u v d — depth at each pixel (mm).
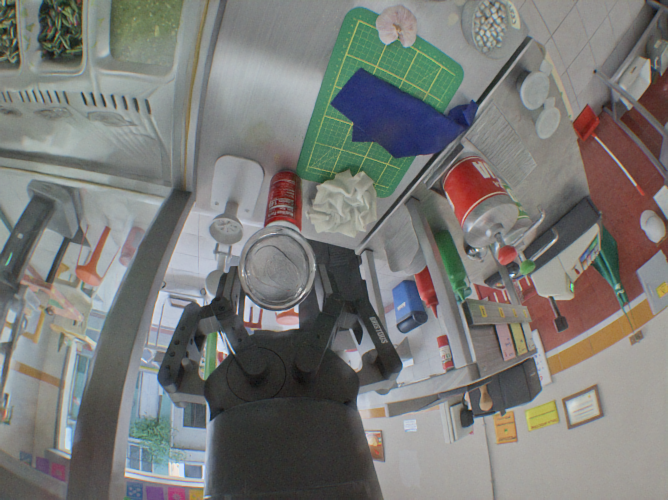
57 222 1126
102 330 172
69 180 324
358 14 222
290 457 58
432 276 416
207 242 1980
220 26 216
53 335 2308
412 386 401
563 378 1145
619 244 864
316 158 410
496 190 333
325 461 60
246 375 102
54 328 1806
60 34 128
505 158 407
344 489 54
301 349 115
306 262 182
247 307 3143
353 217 521
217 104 307
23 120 173
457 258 560
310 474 55
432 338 2628
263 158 401
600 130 954
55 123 220
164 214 329
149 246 275
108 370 152
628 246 786
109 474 94
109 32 176
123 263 1601
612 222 927
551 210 567
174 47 239
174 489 2035
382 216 578
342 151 402
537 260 687
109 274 2213
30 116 178
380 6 214
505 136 363
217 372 105
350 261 1016
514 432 1388
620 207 853
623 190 817
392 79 299
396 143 384
